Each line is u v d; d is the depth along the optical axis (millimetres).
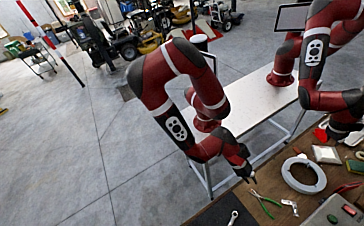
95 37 3245
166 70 443
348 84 2305
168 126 546
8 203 2007
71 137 2650
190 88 844
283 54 1068
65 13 7289
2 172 2399
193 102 816
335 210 632
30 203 1951
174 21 5614
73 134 2693
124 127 2573
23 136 2923
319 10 636
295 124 1584
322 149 853
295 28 1008
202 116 1021
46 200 1938
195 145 622
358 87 2232
